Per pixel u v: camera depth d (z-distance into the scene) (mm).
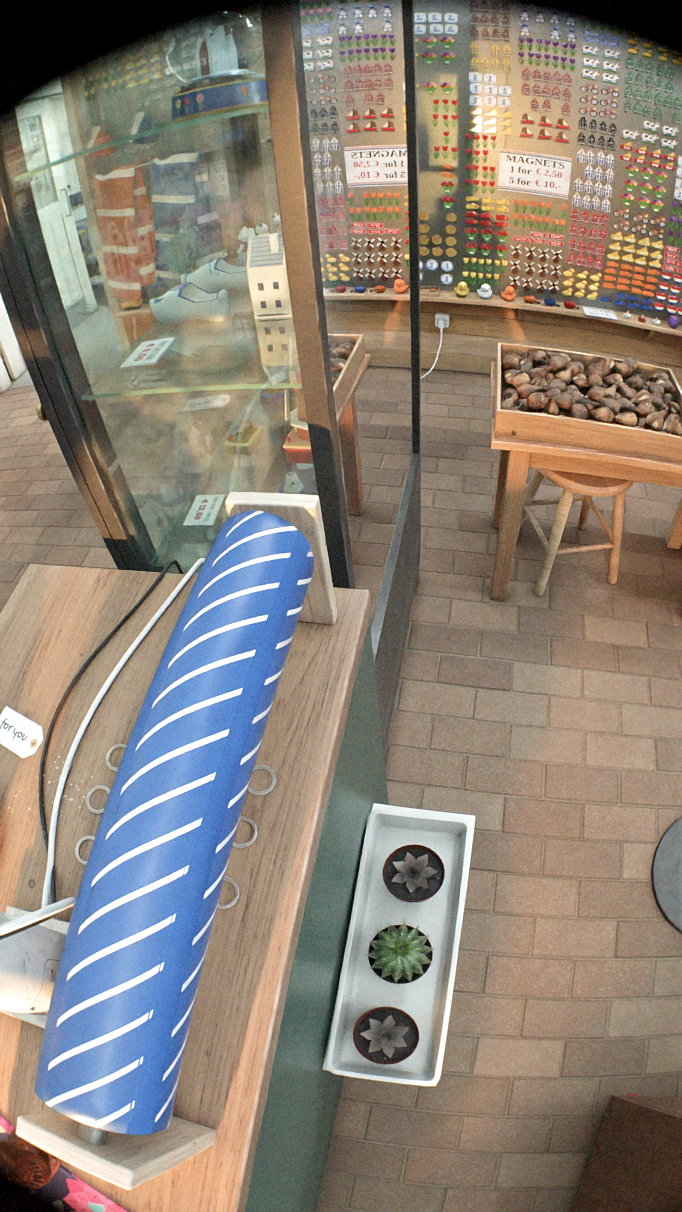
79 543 2088
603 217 1893
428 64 1416
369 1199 856
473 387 2621
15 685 634
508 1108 996
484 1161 912
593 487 1502
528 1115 980
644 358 2437
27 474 2423
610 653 1716
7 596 1945
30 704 617
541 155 1714
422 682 1683
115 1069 248
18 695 625
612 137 1562
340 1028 712
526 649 1734
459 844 902
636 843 1372
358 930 810
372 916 842
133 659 652
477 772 1513
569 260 2111
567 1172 870
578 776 1491
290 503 529
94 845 341
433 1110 1005
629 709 1601
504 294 2265
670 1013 1094
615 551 1763
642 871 1324
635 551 1967
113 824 340
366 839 872
